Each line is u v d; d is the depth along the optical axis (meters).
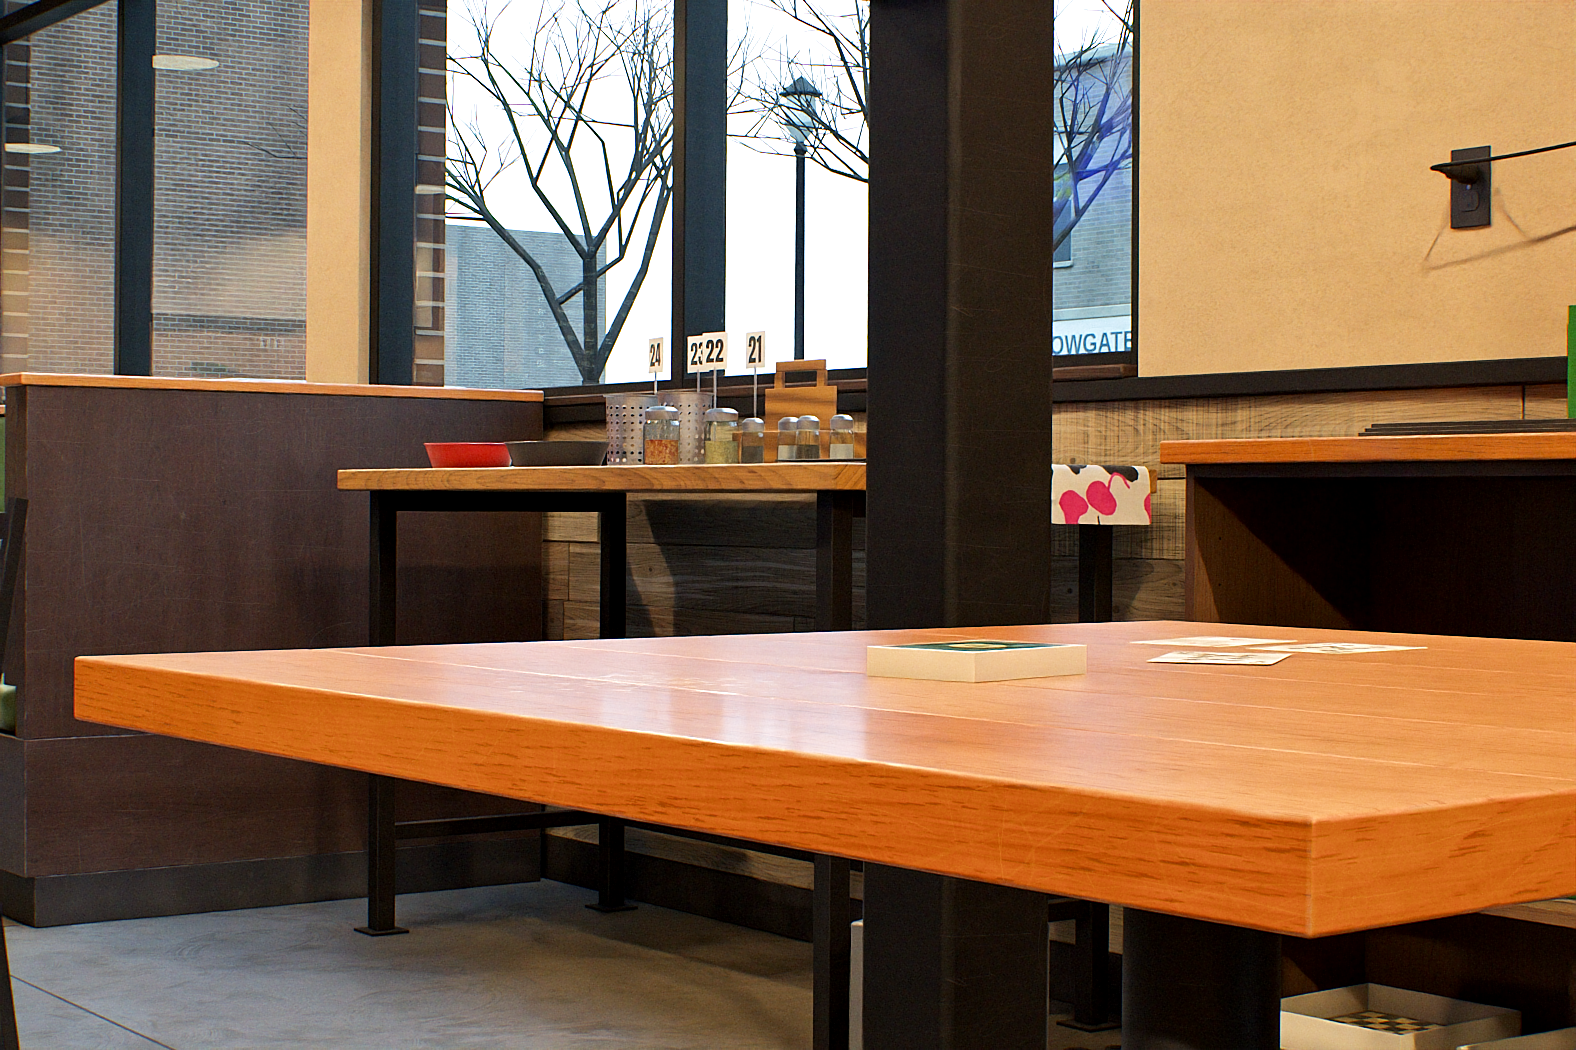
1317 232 3.847
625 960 4.644
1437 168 3.564
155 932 4.890
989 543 2.301
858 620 4.755
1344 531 3.665
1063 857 0.723
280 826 5.231
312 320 6.621
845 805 0.799
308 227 6.643
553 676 1.161
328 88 6.553
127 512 5.028
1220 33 4.009
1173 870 0.690
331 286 6.533
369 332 6.425
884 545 2.348
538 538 5.594
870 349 2.365
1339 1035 3.334
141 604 5.047
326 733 1.067
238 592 5.171
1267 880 0.664
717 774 0.852
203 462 5.123
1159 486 4.104
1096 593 4.055
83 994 4.266
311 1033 3.977
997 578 2.307
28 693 4.910
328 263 6.547
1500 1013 3.440
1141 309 4.152
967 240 2.282
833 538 3.738
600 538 5.464
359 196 6.409
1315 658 1.338
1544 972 3.444
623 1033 4.002
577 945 4.797
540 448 4.492
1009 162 2.312
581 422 5.526
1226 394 3.961
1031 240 2.328
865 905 2.369
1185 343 4.072
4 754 5.002
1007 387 2.312
